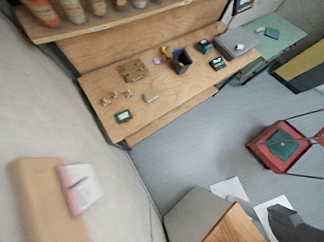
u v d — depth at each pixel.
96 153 0.580
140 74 1.033
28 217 0.184
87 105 1.028
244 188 1.650
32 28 0.533
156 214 1.290
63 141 0.380
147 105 0.966
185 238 0.950
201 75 1.150
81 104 0.855
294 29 1.886
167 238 1.183
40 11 0.491
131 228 0.507
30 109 0.330
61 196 0.237
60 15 0.582
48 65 0.699
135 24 0.929
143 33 1.029
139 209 0.764
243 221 0.883
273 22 1.914
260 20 1.907
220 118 2.016
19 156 0.230
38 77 0.489
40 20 0.524
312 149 1.980
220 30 1.436
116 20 0.618
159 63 1.137
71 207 0.238
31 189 0.196
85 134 0.587
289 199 1.670
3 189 0.185
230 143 1.867
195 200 1.290
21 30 0.660
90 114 0.935
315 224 1.605
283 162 1.640
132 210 0.630
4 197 0.181
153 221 0.972
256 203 1.603
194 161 1.704
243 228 0.869
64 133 0.413
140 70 1.049
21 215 0.185
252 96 2.264
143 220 0.725
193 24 1.301
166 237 1.159
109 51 0.983
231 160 1.770
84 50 0.872
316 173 1.843
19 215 0.185
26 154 0.244
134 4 0.663
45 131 0.331
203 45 1.211
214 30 1.426
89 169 0.373
